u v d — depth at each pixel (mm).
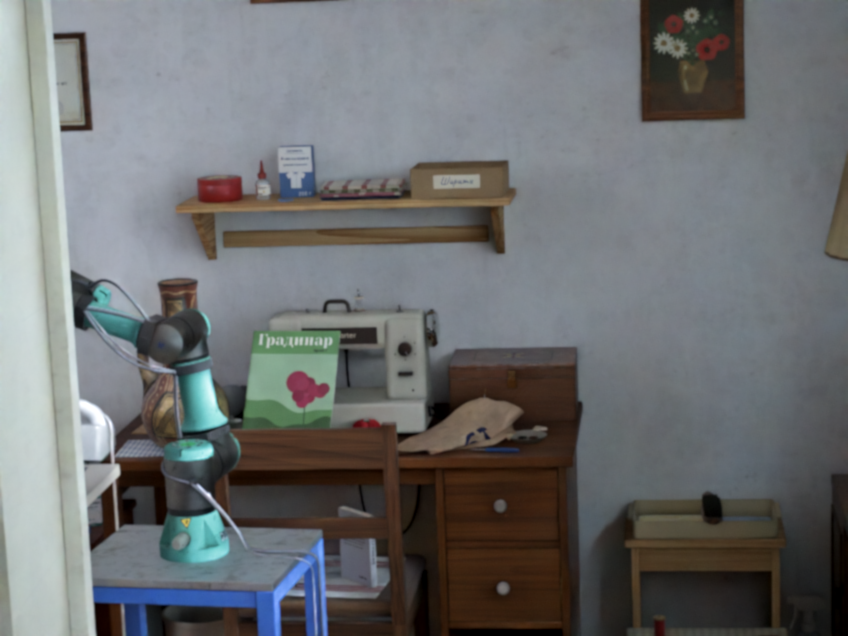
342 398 4785
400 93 4940
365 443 4343
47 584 1138
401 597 4427
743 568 4824
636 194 4919
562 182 4935
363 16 4916
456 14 4889
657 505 5007
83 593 1174
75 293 3742
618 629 5128
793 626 4976
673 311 4962
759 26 4812
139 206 5068
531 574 4559
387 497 4367
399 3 4900
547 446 4574
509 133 4927
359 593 4512
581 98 4892
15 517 1084
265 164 5011
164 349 3693
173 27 4975
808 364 4948
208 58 4979
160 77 5001
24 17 1114
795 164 4862
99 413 4187
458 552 4570
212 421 3811
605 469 5055
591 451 5051
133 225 5079
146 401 4652
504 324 5016
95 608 4844
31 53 1118
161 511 5126
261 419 4680
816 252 4895
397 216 4997
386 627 4461
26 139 1114
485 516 4547
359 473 4573
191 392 3804
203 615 5147
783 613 5071
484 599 4583
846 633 4694
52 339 1147
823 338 4932
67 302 1147
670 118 4860
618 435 5035
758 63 4828
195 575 3626
